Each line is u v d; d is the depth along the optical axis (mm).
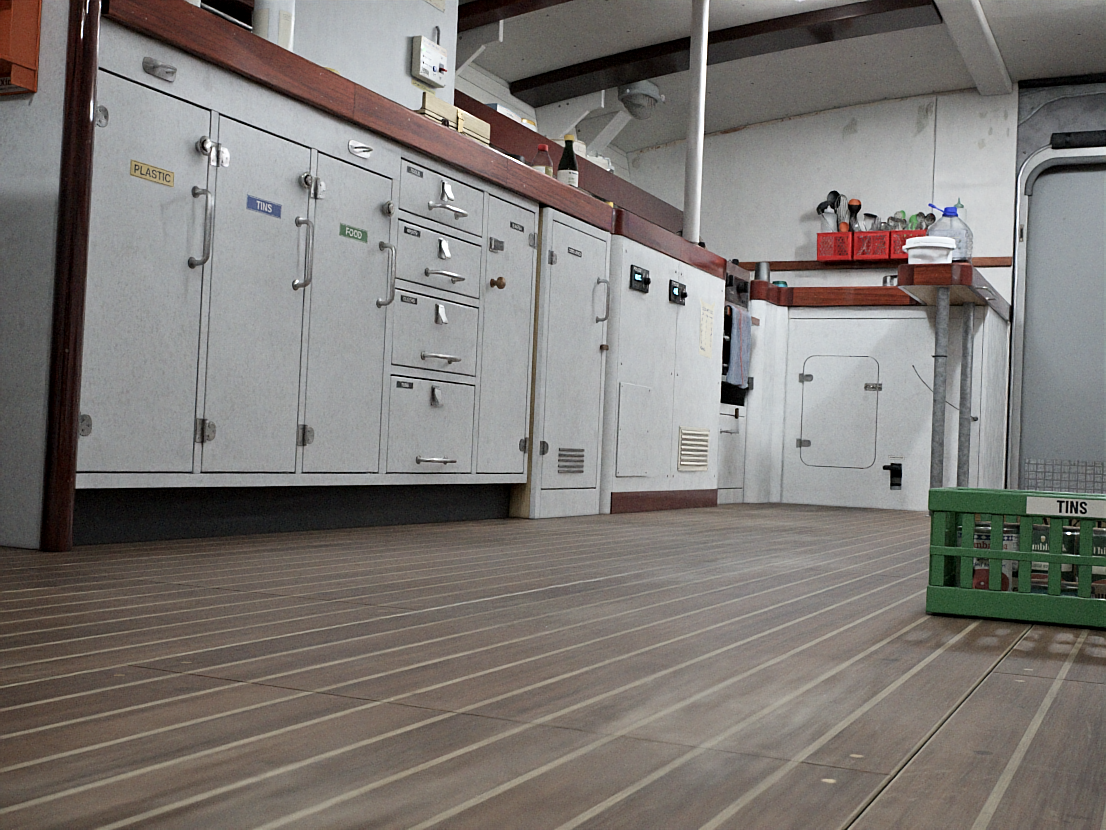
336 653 1241
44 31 2180
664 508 4605
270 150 2609
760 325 5739
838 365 5849
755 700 1097
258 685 1066
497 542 2746
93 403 2201
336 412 2841
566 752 879
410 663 1204
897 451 5723
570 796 769
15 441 2167
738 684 1170
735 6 5186
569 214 3860
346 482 2883
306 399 2742
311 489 2852
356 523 3013
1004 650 1463
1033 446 6260
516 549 2583
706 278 4957
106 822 678
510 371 3581
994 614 1736
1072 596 1706
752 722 1006
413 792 762
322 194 2769
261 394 2606
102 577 1784
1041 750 952
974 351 5605
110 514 2313
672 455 4675
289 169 2667
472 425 3395
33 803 706
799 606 1808
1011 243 6241
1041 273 6278
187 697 1005
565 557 2446
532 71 5735
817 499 5863
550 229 3737
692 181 4768
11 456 2170
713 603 1798
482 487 3560
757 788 806
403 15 4123
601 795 774
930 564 1780
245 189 2543
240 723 923
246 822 689
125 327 2263
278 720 939
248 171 2550
